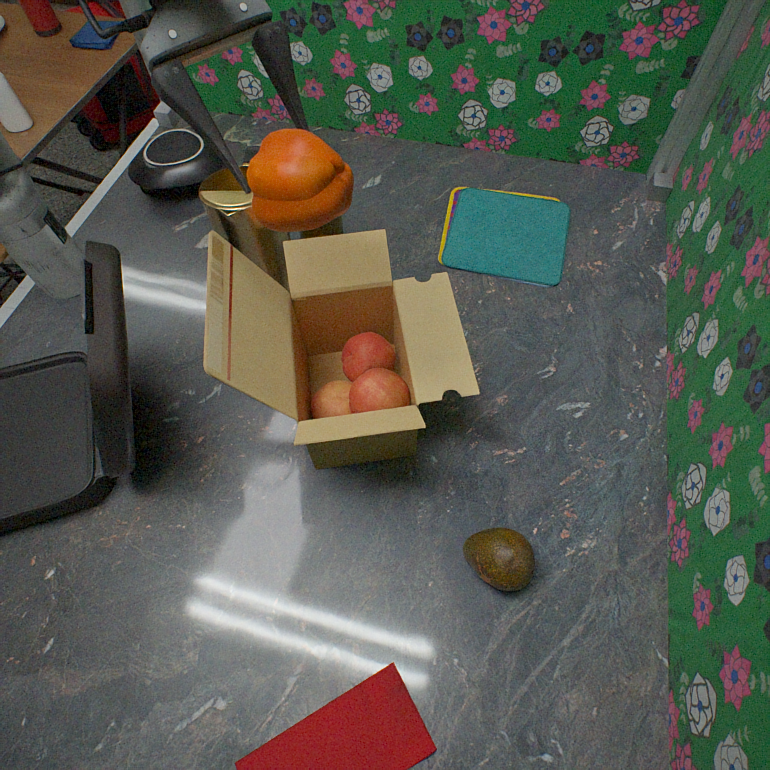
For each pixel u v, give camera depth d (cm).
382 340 77.8
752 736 45.3
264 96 114.5
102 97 224.3
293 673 62.9
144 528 72.3
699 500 63.5
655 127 98.8
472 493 73.8
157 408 81.8
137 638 65.3
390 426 57.2
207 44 41.1
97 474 71.2
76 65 147.7
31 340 89.1
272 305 66.7
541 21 88.9
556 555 69.2
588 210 102.1
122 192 107.8
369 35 98.0
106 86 222.6
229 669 63.3
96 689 62.6
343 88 108.2
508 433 78.3
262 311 64.0
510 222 100.0
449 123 108.7
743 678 48.1
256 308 63.1
